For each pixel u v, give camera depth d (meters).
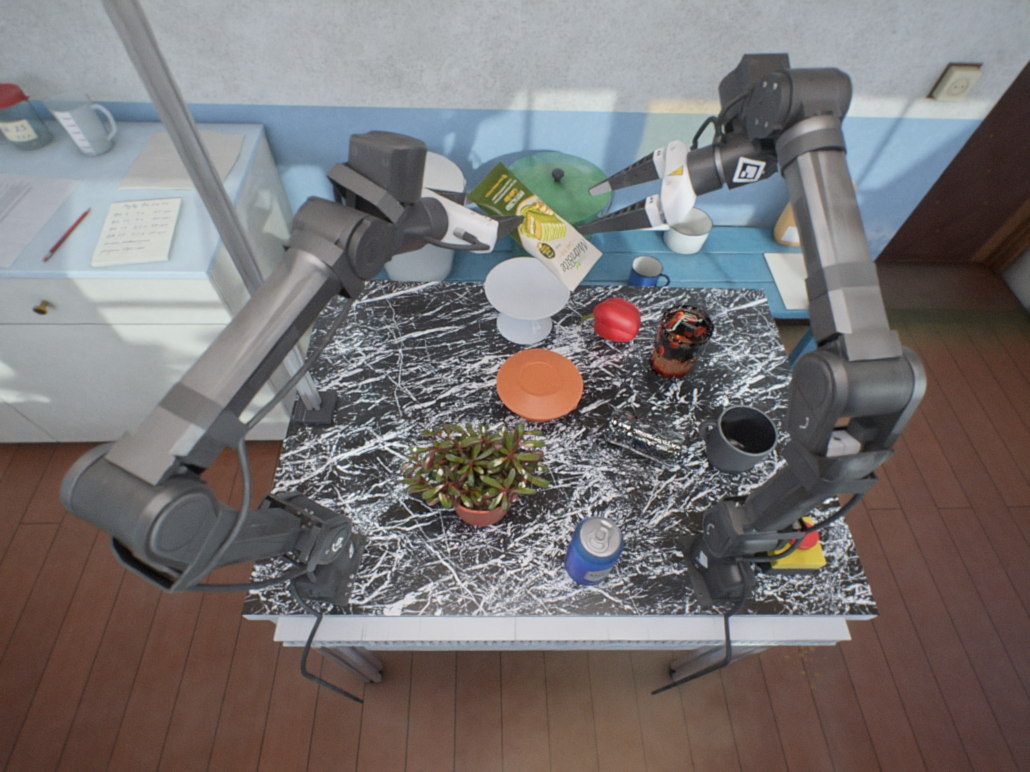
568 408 0.875
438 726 1.413
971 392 2.073
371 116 1.467
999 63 1.406
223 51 1.323
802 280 1.646
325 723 1.407
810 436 0.490
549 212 0.746
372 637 0.737
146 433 0.407
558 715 1.437
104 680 1.441
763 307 1.096
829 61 1.388
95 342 1.344
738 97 0.558
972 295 2.361
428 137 1.522
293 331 0.465
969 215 2.238
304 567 0.612
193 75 1.367
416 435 0.906
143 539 0.379
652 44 1.342
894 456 1.906
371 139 0.503
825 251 0.482
